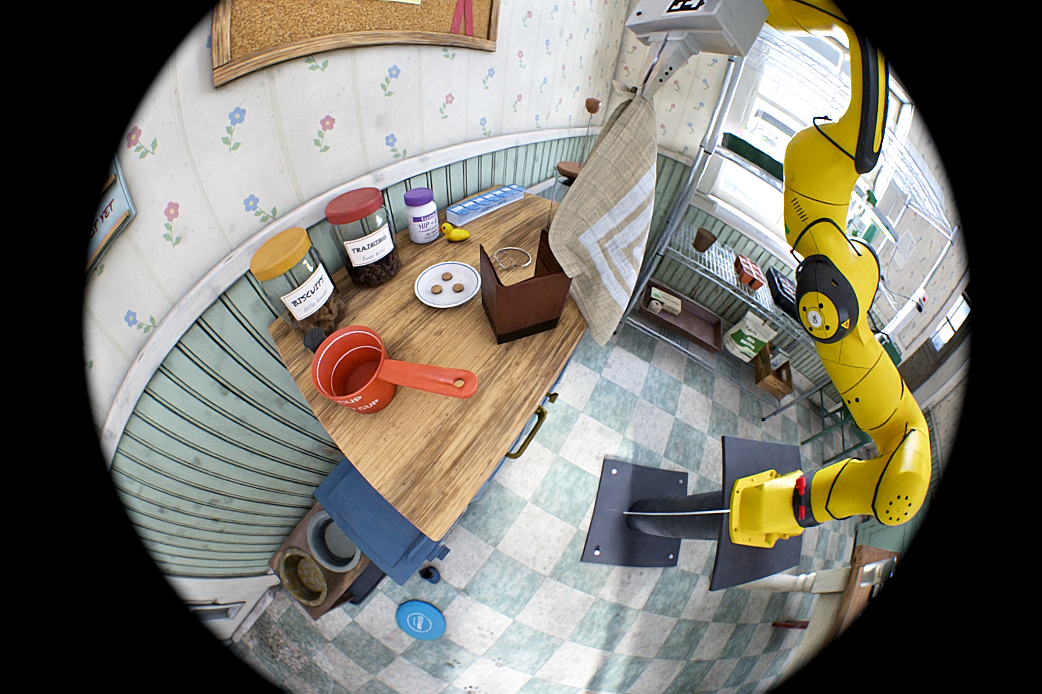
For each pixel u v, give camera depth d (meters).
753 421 1.074
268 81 0.109
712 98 0.690
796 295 0.221
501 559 0.659
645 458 0.953
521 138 0.622
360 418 0.234
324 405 0.232
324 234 0.329
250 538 0.253
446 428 0.244
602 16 0.492
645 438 1.014
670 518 0.544
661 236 1.266
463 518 0.746
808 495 0.192
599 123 1.055
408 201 0.373
